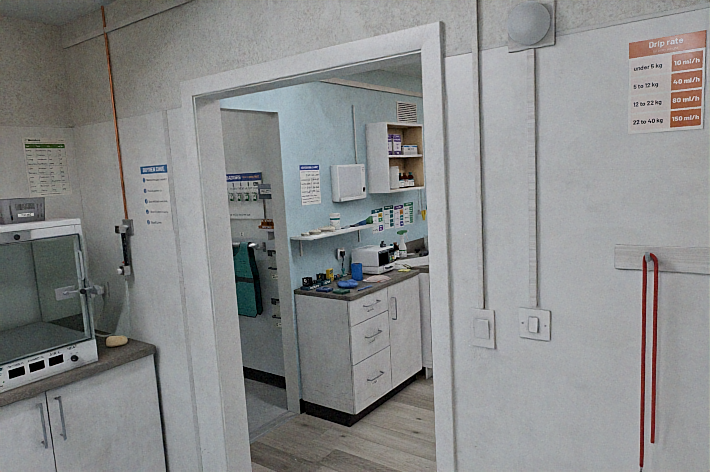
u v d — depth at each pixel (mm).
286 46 1829
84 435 2295
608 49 1245
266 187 3858
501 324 1501
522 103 1380
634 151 1242
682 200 1199
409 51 1544
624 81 1234
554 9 1295
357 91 4140
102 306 2846
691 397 1244
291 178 3562
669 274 1235
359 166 4082
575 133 1314
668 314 1248
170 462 2658
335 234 3680
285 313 3662
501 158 1434
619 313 1311
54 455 2199
